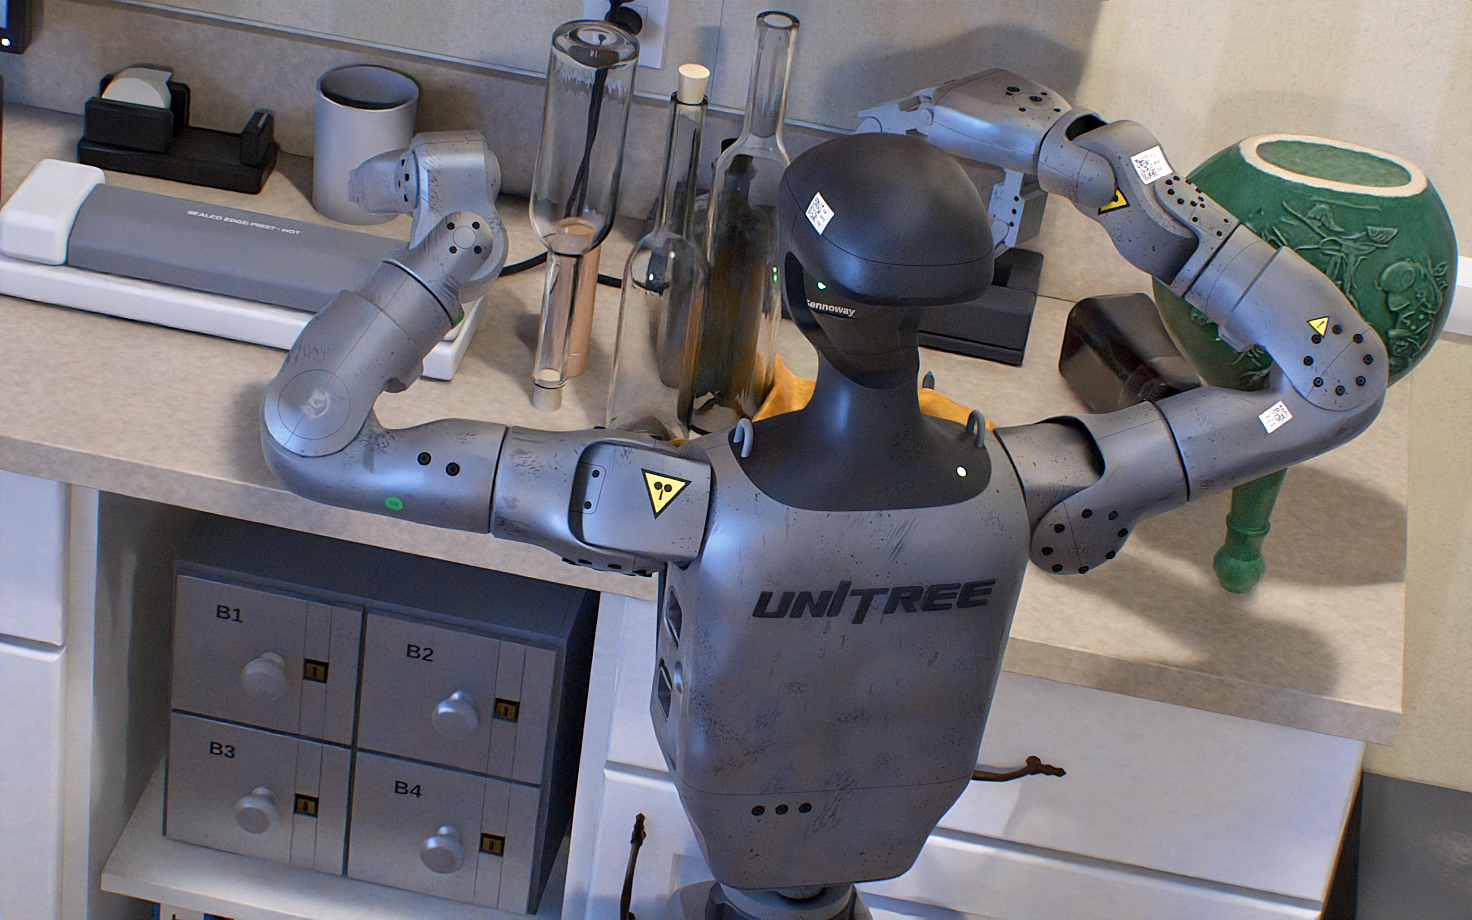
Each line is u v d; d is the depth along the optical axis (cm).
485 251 217.2
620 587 245.4
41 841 269.2
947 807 225.5
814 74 279.1
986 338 272.2
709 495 212.3
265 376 258.6
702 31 278.9
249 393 256.4
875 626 214.6
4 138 284.7
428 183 217.4
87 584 259.2
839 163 206.1
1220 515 258.5
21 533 255.4
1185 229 222.4
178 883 276.4
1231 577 248.4
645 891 261.7
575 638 270.0
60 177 265.6
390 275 216.0
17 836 269.4
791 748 218.5
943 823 254.3
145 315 261.8
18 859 270.5
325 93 279.1
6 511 254.7
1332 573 253.6
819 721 217.8
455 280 216.4
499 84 281.9
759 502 210.5
